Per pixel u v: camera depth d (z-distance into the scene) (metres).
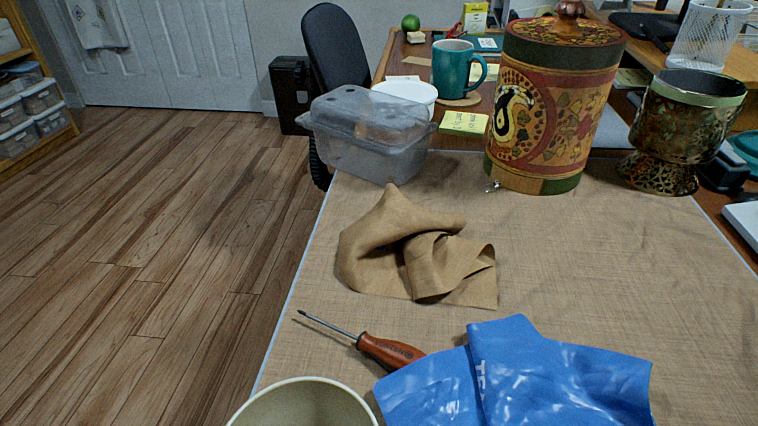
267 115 2.541
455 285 0.423
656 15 0.951
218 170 2.049
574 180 0.571
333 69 0.930
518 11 1.267
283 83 2.144
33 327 1.311
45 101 2.130
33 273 1.499
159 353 1.232
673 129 0.524
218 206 1.812
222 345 1.253
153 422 1.071
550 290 0.436
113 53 2.443
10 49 1.997
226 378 1.167
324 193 1.884
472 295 0.426
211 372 1.182
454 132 0.717
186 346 1.251
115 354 1.231
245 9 2.196
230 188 1.923
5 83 1.930
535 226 0.520
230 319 1.329
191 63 2.426
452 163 0.642
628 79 0.897
